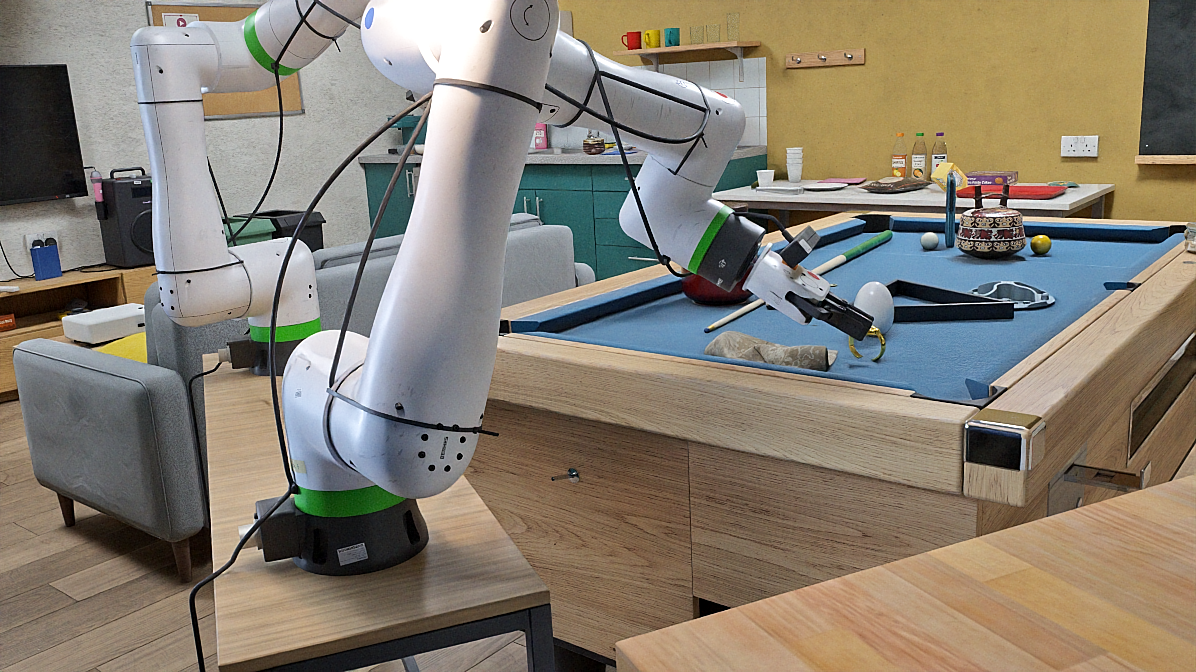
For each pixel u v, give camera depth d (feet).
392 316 3.140
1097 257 8.284
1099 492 6.149
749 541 5.148
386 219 21.451
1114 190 14.349
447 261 3.120
